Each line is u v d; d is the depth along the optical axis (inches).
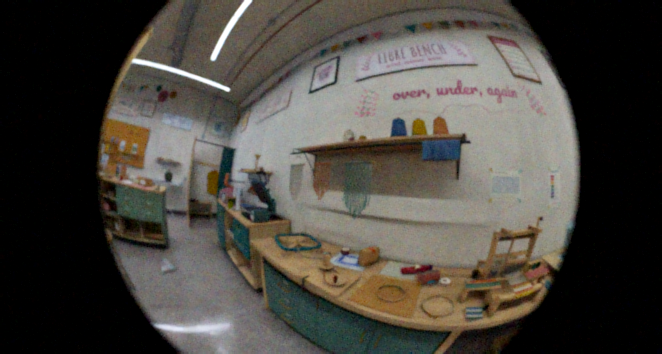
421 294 19.76
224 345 10.77
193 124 111.31
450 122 33.88
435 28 35.13
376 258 36.98
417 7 37.60
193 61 63.74
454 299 15.00
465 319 8.67
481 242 24.24
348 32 63.81
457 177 31.40
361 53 55.68
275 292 34.26
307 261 34.76
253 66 95.79
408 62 41.81
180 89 85.92
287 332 27.45
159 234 37.09
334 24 61.54
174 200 93.16
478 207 26.90
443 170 34.17
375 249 36.61
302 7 47.28
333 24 61.56
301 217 60.66
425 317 13.05
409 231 36.95
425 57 38.00
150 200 33.67
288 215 65.65
